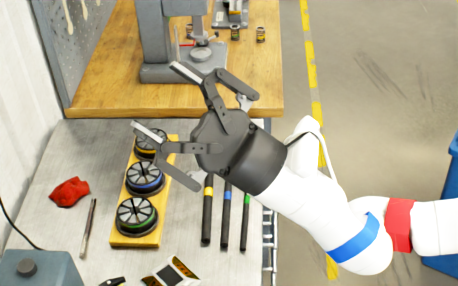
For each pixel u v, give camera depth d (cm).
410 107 297.1
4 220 129.1
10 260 88.6
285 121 291.4
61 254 89.4
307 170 56.4
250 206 130.2
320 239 65.0
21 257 89.1
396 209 66.1
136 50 184.6
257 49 182.1
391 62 330.9
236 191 134.0
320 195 62.1
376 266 64.2
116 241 121.2
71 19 159.0
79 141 150.1
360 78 318.9
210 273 116.2
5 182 130.2
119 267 117.9
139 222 123.1
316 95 307.6
